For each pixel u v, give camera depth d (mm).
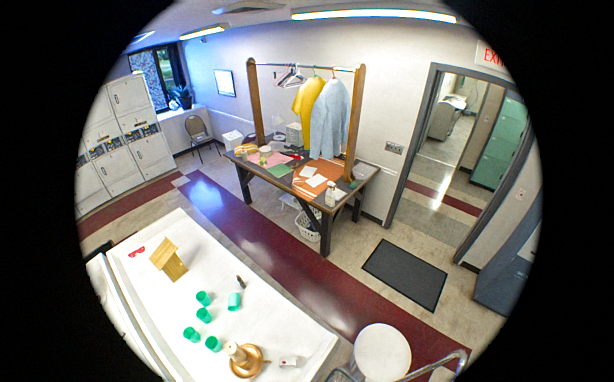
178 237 1705
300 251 2602
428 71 1681
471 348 1616
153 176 3893
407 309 2004
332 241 2725
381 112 2164
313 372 924
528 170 1471
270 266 2433
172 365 906
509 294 1629
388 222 2819
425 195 3491
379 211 2846
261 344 1091
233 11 1270
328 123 1902
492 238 1966
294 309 1256
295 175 2243
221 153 4766
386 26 1700
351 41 1976
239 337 1116
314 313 2004
